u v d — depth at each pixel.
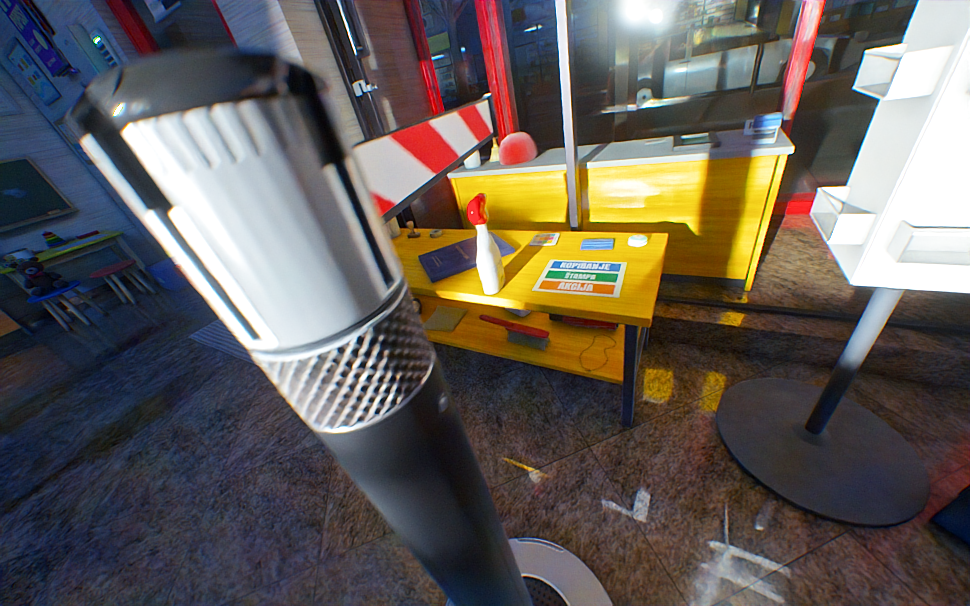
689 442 0.946
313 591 0.815
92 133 0.108
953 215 0.475
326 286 0.144
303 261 0.135
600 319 0.796
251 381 1.562
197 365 1.765
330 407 0.176
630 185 1.239
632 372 0.884
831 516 0.738
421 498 0.233
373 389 0.177
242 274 0.130
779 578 0.682
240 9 1.244
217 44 2.059
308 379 0.162
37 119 2.692
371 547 0.873
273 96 0.114
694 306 1.242
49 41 1.917
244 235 0.123
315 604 0.792
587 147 1.477
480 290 0.969
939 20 0.440
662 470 0.897
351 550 0.876
